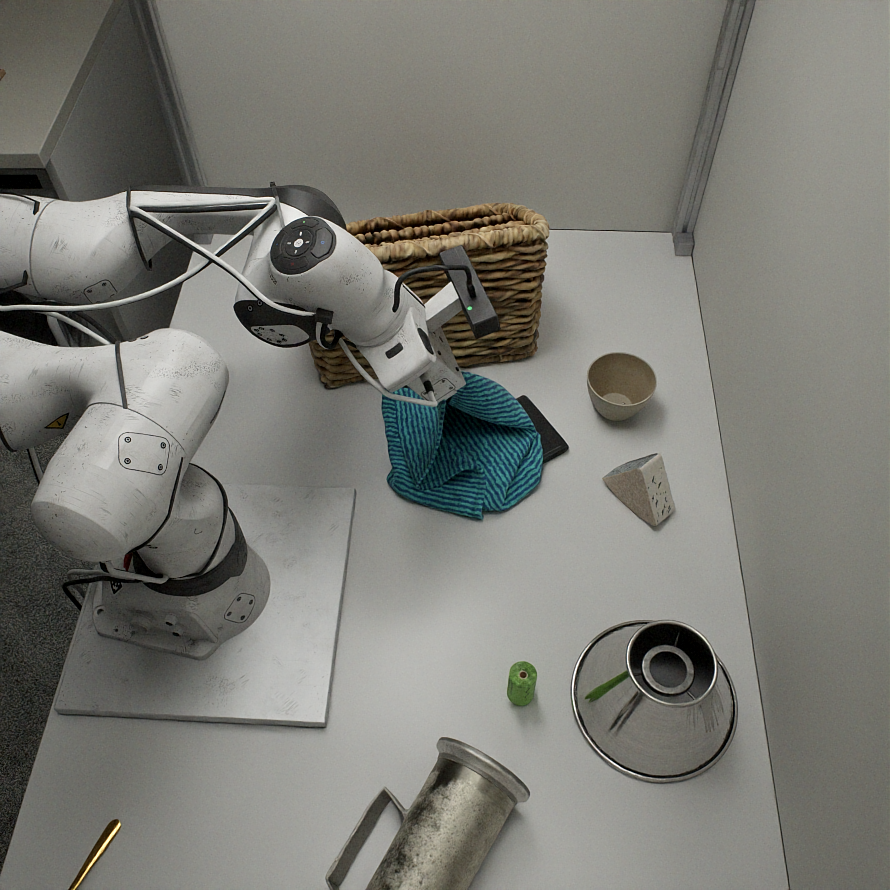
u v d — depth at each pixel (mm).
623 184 1462
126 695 1056
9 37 1726
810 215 948
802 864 906
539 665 1088
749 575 1125
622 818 983
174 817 990
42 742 1041
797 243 987
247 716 1039
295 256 877
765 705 1043
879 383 769
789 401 998
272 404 1331
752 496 1123
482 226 1337
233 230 1021
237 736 1043
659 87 1314
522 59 1289
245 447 1286
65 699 1054
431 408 1286
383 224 1394
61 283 946
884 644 742
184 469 859
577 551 1179
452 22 1248
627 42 1259
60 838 979
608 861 958
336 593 1130
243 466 1266
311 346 1335
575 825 980
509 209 1334
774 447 1044
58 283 946
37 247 928
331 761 1024
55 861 965
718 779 1006
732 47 1232
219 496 963
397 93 1345
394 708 1060
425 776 1013
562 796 998
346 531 1182
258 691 1057
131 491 792
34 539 2098
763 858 956
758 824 977
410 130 1398
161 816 991
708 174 1402
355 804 996
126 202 953
